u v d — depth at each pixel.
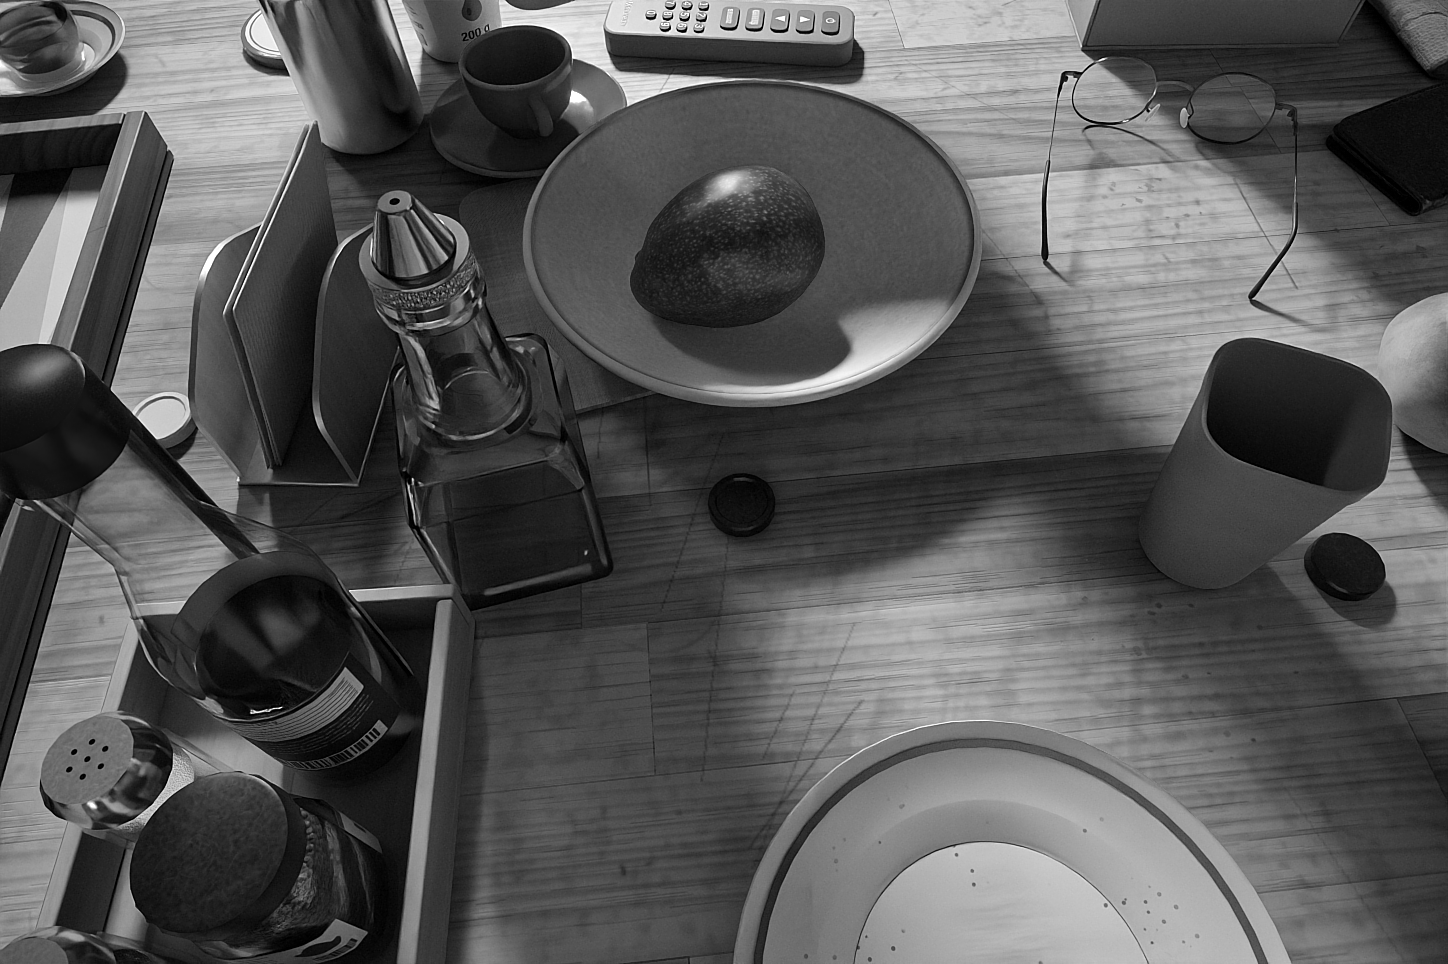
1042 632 0.410
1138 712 0.390
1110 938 0.341
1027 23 0.649
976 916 0.345
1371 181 0.556
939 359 0.492
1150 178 0.563
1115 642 0.407
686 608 0.419
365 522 0.445
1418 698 0.391
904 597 0.420
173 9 0.675
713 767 0.381
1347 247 0.530
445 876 0.350
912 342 0.436
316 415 0.415
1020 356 0.492
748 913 0.334
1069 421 0.469
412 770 0.375
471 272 0.298
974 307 0.511
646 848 0.365
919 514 0.442
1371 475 0.340
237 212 0.561
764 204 0.432
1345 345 0.492
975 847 0.358
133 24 0.666
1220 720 0.388
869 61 0.629
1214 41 0.625
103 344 0.489
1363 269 0.521
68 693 0.402
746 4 0.637
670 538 0.438
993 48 0.635
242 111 0.612
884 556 0.431
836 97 0.534
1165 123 0.590
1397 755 0.379
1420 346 0.423
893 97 0.608
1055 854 0.355
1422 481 0.447
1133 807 0.354
